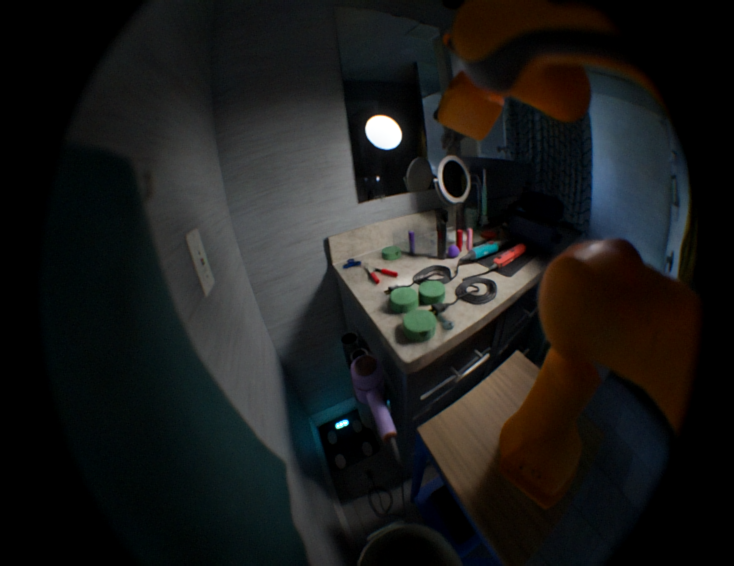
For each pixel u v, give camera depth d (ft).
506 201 3.861
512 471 0.872
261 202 2.164
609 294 0.311
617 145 2.112
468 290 1.852
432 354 1.394
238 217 2.098
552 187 3.714
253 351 1.822
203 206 1.250
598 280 0.340
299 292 2.768
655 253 1.656
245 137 1.799
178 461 0.202
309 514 1.310
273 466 0.630
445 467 1.067
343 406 3.904
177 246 0.805
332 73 1.883
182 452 0.227
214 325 1.120
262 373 1.880
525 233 2.426
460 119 0.956
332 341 3.278
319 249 2.683
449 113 0.947
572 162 2.898
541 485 0.683
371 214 2.811
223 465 0.344
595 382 0.501
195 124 1.047
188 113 0.886
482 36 0.276
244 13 1.008
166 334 0.308
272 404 1.830
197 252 1.029
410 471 2.443
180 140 0.820
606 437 1.673
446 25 1.965
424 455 1.465
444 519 1.724
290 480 1.359
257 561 0.211
